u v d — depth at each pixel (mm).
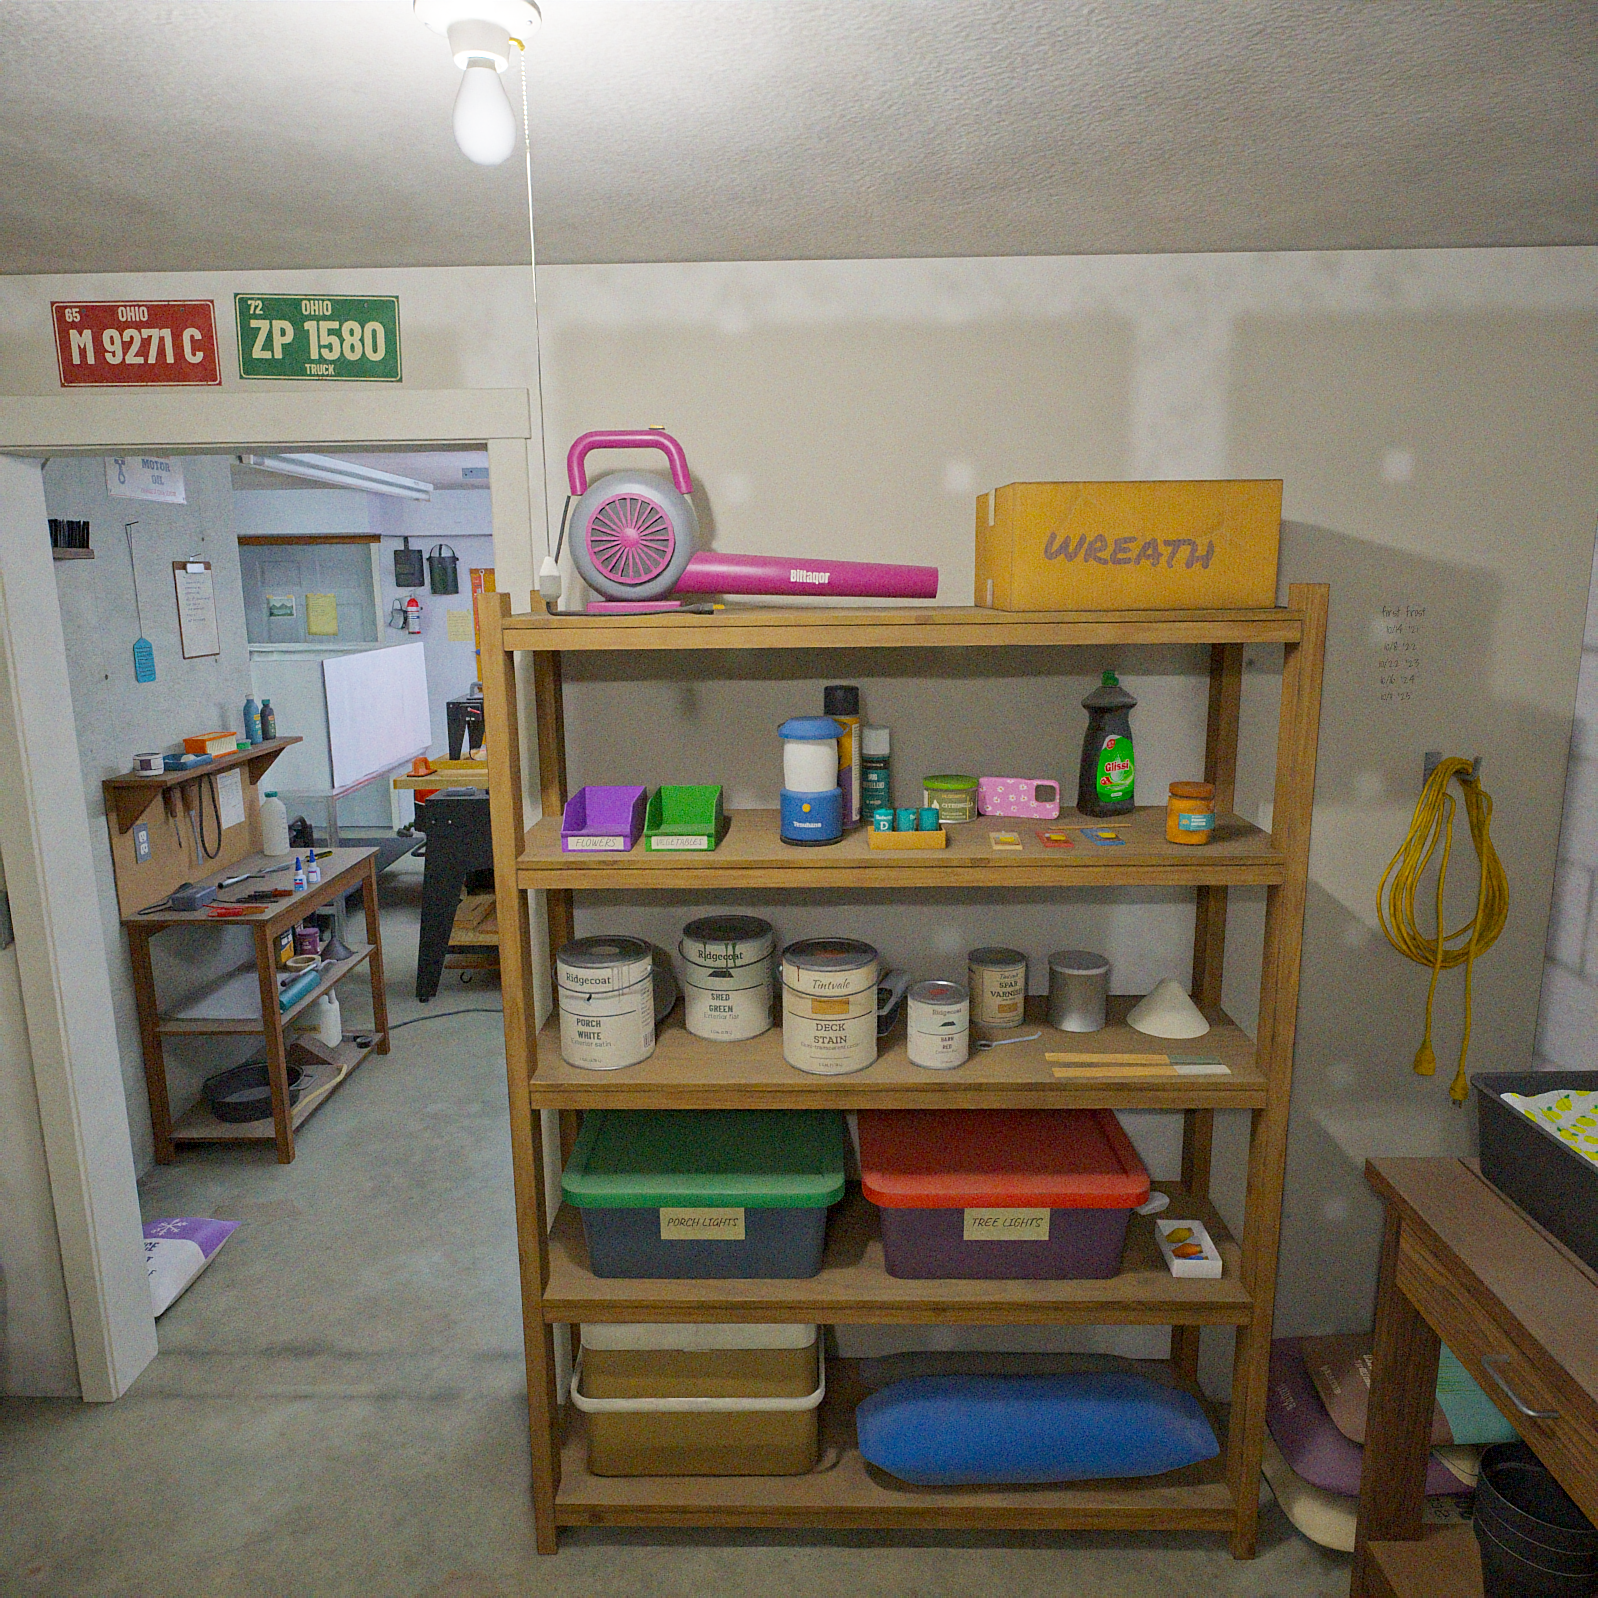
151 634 3499
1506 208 1776
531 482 2106
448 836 4717
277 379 2079
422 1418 2425
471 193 1648
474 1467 2290
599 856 1849
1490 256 1997
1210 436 2065
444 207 1709
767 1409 2025
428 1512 2181
